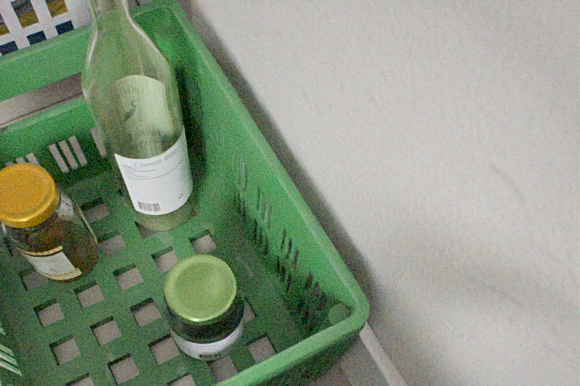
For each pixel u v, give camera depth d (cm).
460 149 21.3
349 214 33.9
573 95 15.7
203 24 42.9
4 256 49.5
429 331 31.1
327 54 27.4
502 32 16.9
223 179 48.3
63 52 38.3
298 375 44.0
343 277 32.2
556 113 16.5
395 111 24.2
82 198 51.6
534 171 18.3
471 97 19.5
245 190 43.6
